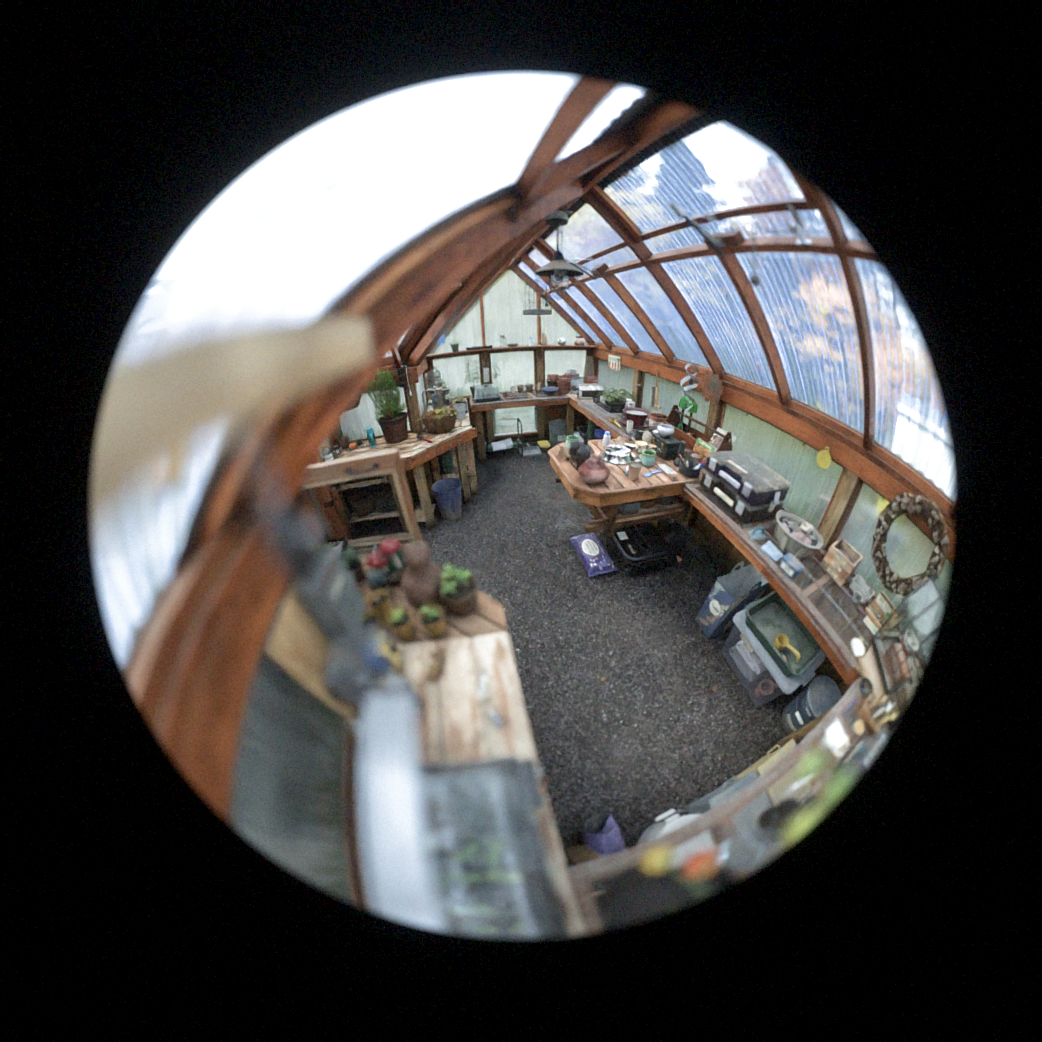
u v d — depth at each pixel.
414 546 0.976
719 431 1.875
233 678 0.264
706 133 0.274
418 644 0.889
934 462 0.351
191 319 0.105
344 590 0.618
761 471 1.350
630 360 2.884
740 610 1.510
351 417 2.526
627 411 2.636
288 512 0.193
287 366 0.173
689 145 0.378
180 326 0.098
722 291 1.071
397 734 0.286
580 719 1.307
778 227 0.459
